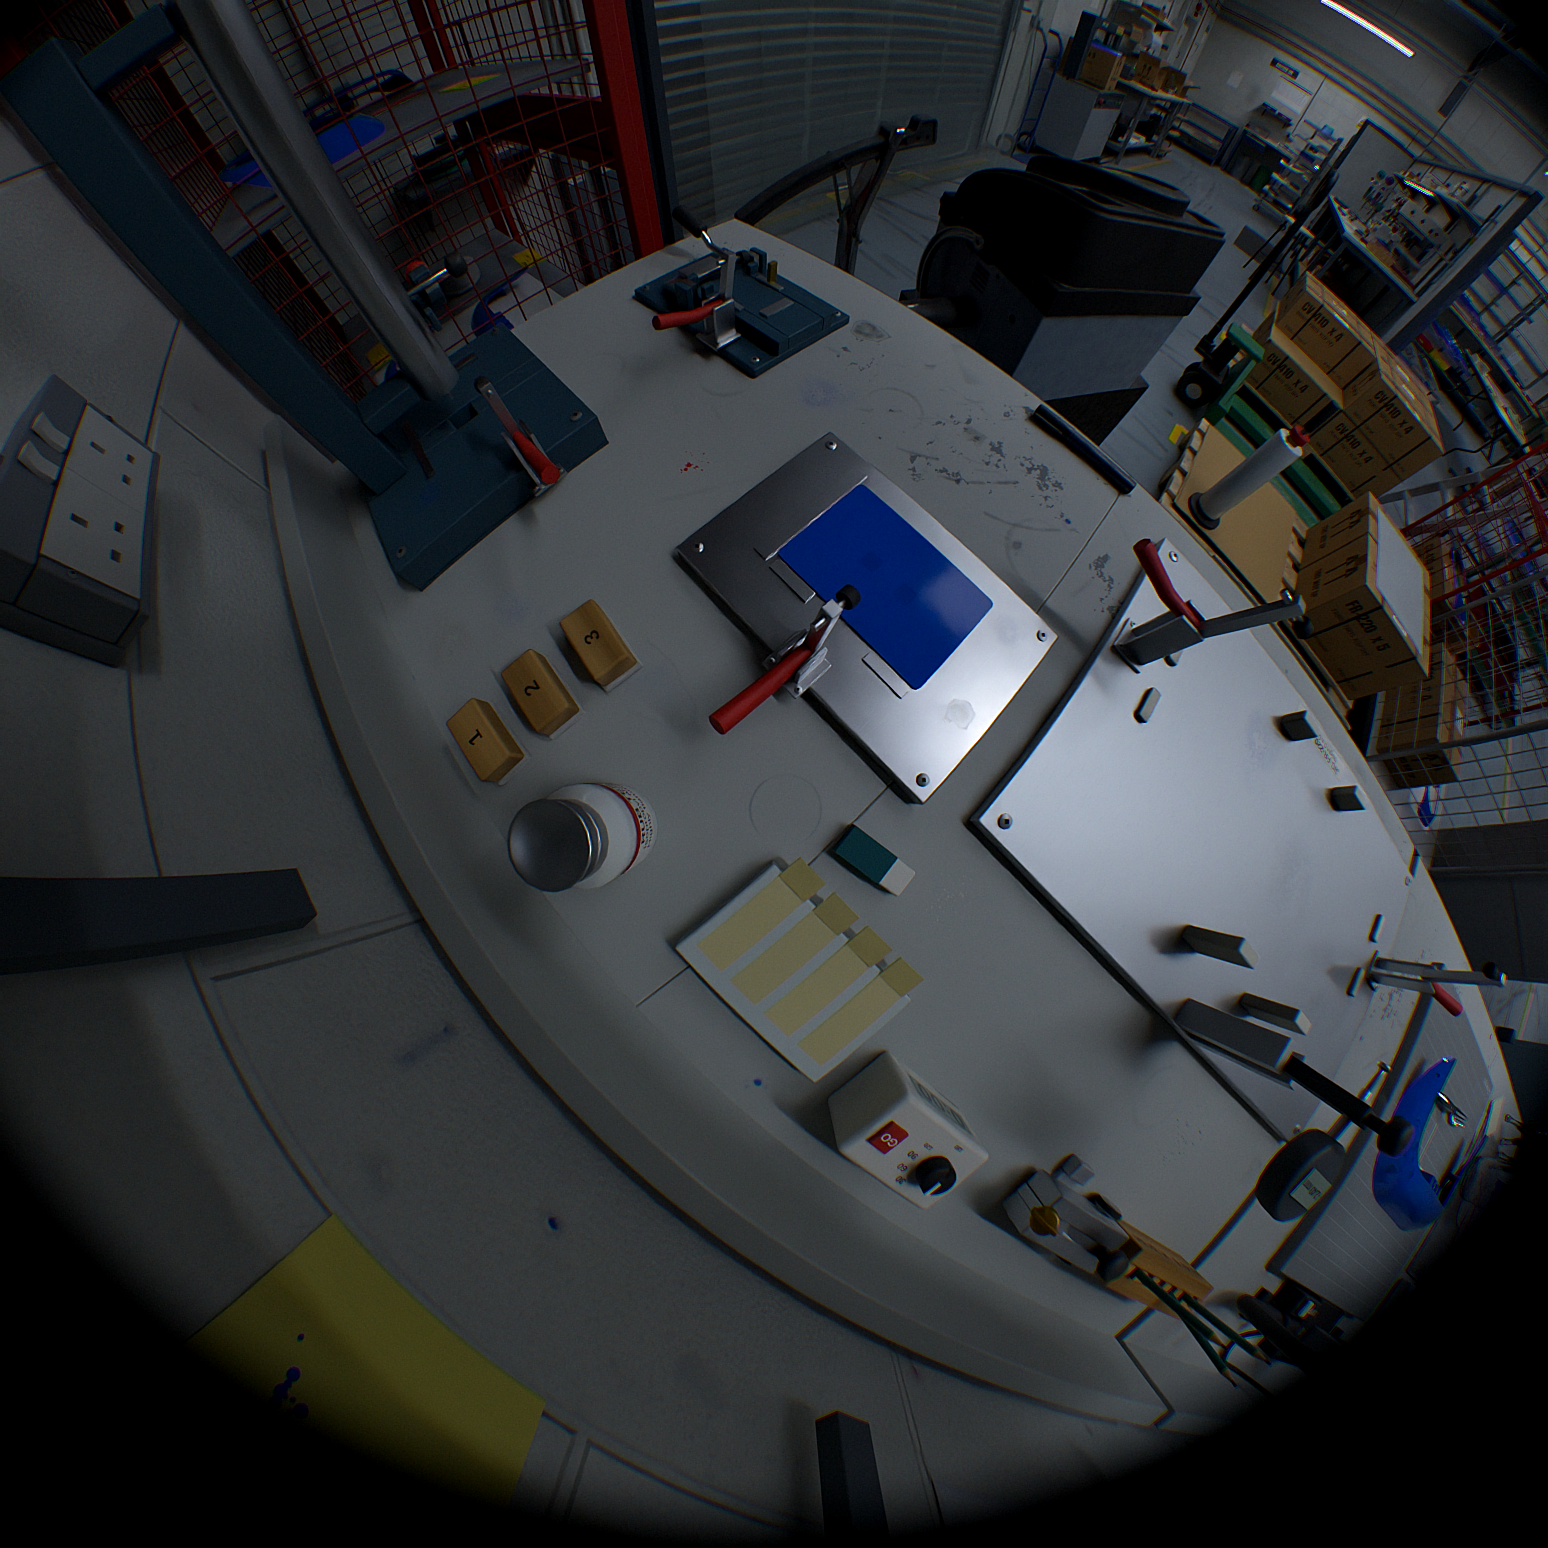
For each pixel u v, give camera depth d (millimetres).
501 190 990
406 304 278
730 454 426
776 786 321
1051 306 689
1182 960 238
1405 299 1256
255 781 167
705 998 265
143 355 193
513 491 387
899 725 321
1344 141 2371
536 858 200
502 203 1024
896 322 501
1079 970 258
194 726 145
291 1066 83
